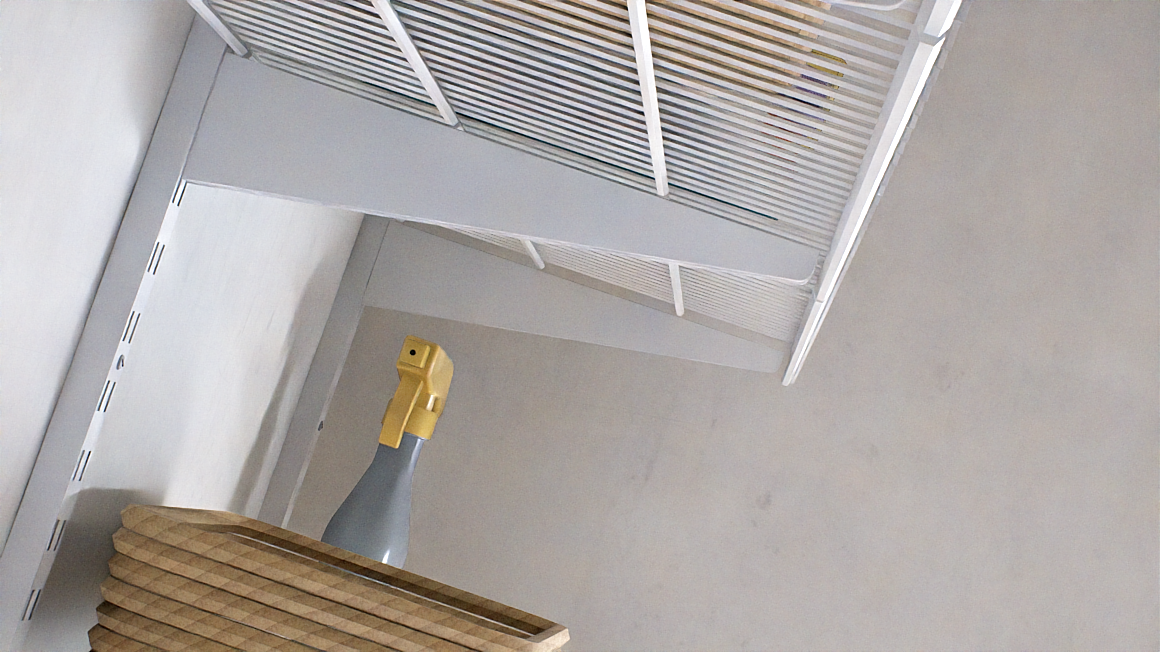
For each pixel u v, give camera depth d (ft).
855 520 7.013
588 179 4.487
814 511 7.019
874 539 7.008
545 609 7.031
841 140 3.519
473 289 6.794
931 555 7.000
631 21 3.029
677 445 7.043
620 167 4.674
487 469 7.059
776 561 7.015
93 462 4.884
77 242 4.283
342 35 4.063
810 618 7.003
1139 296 7.020
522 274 6.791
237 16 4.242
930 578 6.997
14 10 3.601
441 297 6.796
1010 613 6.984
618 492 7.042
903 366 7.033
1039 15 7.074
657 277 6.240
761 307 6.062
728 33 3.027
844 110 3.268
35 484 4.481
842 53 2.934
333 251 6.556
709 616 7.013
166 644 4.583
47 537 4.474
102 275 4.501
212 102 4.520
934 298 7.040
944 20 2.115
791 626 7.003
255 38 4.493
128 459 5.151
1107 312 7.020
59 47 3.848
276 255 5.884
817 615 7.002
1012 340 7.026
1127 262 7.026
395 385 7.081
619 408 7.055
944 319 7.036
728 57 3.191
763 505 7.025
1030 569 6.988
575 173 4.489
